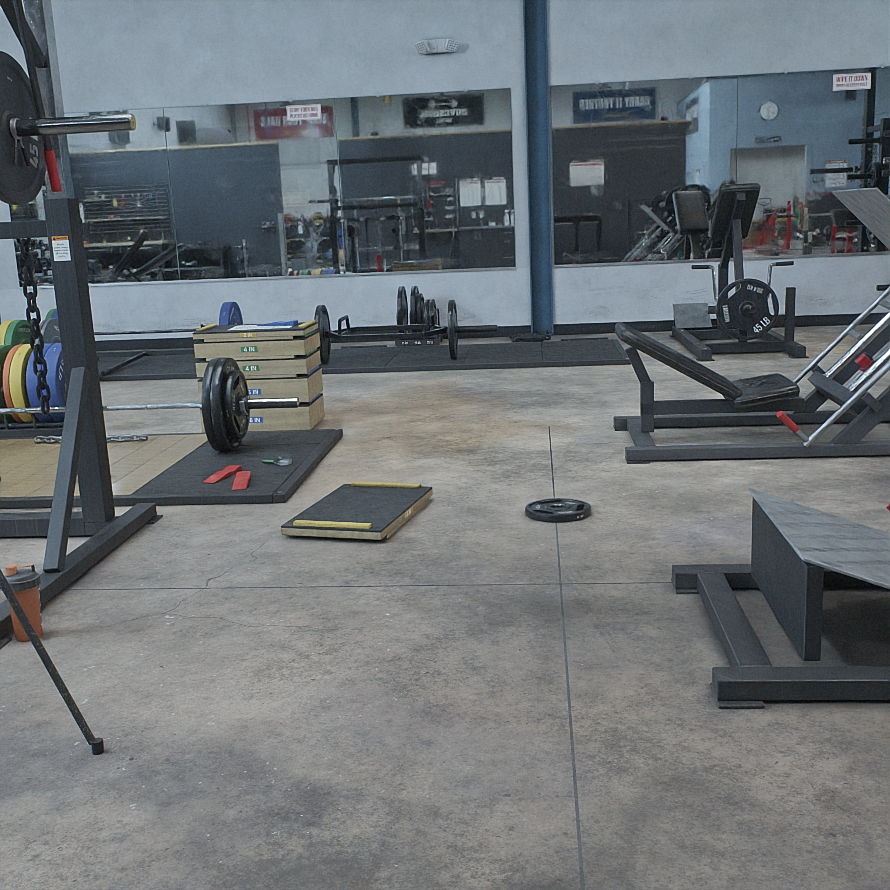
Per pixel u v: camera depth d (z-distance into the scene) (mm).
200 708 2441
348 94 9242
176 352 8704
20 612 2194
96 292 9839
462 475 4528
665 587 3082
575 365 7568
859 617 2796
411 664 2630
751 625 2776
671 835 1864
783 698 2329
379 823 1942
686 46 8912
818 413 5212
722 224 8148
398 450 5076
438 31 9060
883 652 2574
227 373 4977
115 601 3176
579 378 7014
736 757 2117
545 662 2606
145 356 9038
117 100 9429
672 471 4432
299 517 3809
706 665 2547
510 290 9498
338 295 9645
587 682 2484
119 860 1865
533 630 2809
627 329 4732
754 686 2329
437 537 3665
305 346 5507
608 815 1934
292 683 2552
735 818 1907
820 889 1699
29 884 1808
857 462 4441
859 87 8853
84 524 3848
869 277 9199
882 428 5073
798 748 2141
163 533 3866
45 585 3173
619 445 4966
